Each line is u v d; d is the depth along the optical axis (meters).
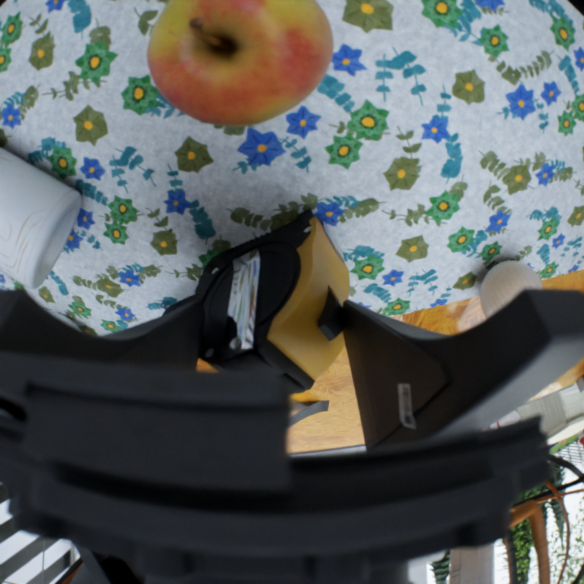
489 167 0.136
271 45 0.063
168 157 0.139
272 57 0.066
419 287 0.211
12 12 0.054
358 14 0.087
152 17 0.084
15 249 0.107
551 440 0.920
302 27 0.061
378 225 0.173
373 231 0.176
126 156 0.136
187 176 0.149
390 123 0.127
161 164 0.142
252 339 0.127
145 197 0.157
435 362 0.066
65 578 0.103
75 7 0.068
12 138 0.112
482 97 0.109
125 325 0.245
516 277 0.163
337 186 0.154
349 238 0.181
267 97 0.077
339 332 0.142
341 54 0.103
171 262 0.192
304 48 0.065
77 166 0.136
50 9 0.063
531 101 0.103
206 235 0.177
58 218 0.119
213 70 0.070
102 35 0.084
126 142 0.129
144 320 0.240
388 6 0.081
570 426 0.780
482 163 0.135
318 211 0.167
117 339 0.068
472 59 0.094
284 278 0.143
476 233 0.173
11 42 0.068
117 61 0.097
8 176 0.100
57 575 0.379
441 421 0.063
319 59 0.071
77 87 0.102
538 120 0.110
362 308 0.126
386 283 0.209
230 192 0.157
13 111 0.100
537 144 0.120
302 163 0.145
